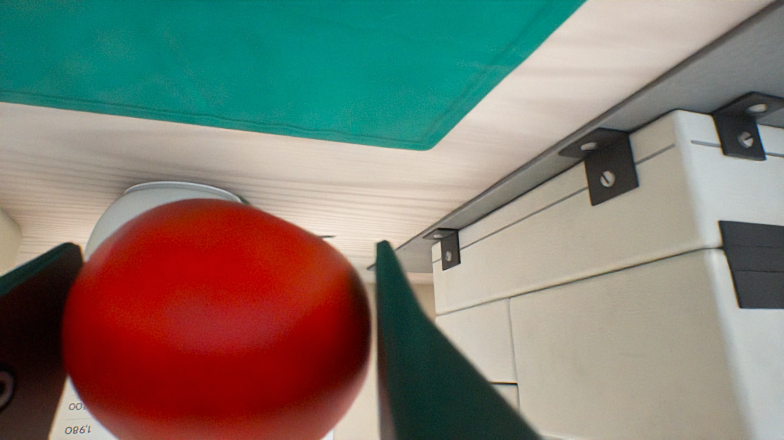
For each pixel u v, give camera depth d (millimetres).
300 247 85
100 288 77
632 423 165
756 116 164
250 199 240
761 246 150
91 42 122
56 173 202
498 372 242
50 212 249
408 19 118
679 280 152
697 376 145
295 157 195
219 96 148
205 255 77
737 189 156
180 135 174
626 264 173
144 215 88
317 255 87
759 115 163
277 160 197
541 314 214
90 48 124
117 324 74
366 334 92
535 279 220
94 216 257
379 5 113
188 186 215
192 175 209
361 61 133
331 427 90
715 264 144
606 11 119
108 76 136
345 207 256
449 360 62
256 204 247
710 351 141
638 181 170
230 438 77
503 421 52
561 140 188
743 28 124
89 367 77
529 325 221
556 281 207
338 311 84
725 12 121
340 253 95
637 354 165
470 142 187
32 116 158
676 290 153
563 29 125
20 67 131
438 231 289
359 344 89
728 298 141
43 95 144
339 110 158
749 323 141
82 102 149
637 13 120
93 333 76
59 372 92
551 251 211
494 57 133
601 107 164
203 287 74
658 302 159
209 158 193
